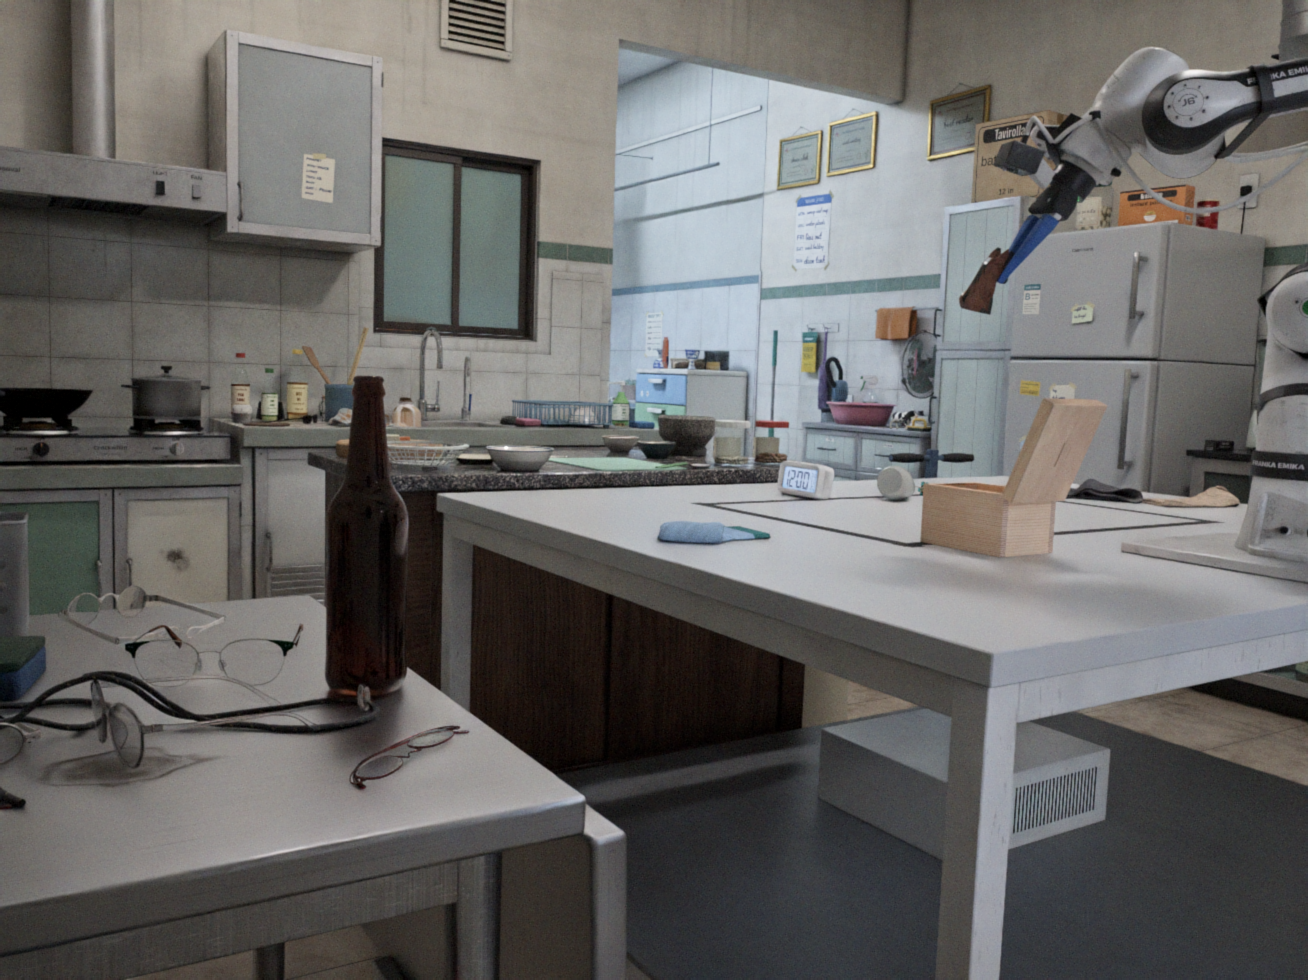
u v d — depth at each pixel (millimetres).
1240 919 1688
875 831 1971
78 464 3347
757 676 2672
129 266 3807
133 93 3770
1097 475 3896
